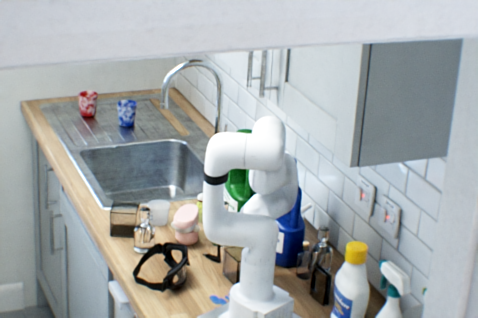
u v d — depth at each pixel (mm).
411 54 2002
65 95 3899
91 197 3106
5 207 3987
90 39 724
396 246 2557
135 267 2673
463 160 1020
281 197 2506
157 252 2748
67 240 3518
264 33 776
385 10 805
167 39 748
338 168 2812
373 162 2070
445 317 1079
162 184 3596
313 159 2954
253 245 2373
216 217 2357
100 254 3083
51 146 3450
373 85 1996
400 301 2564
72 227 3380
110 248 2818
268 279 2415
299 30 786
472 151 1003
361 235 2726
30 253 4108
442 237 1092
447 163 1069
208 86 3692
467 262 1035
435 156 2125
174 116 3763
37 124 3626
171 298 2593
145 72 3987
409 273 2510
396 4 806
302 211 2953
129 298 2632
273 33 779
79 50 727
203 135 3600
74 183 3191
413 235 2477
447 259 1065
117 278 2726
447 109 2089
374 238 2662
